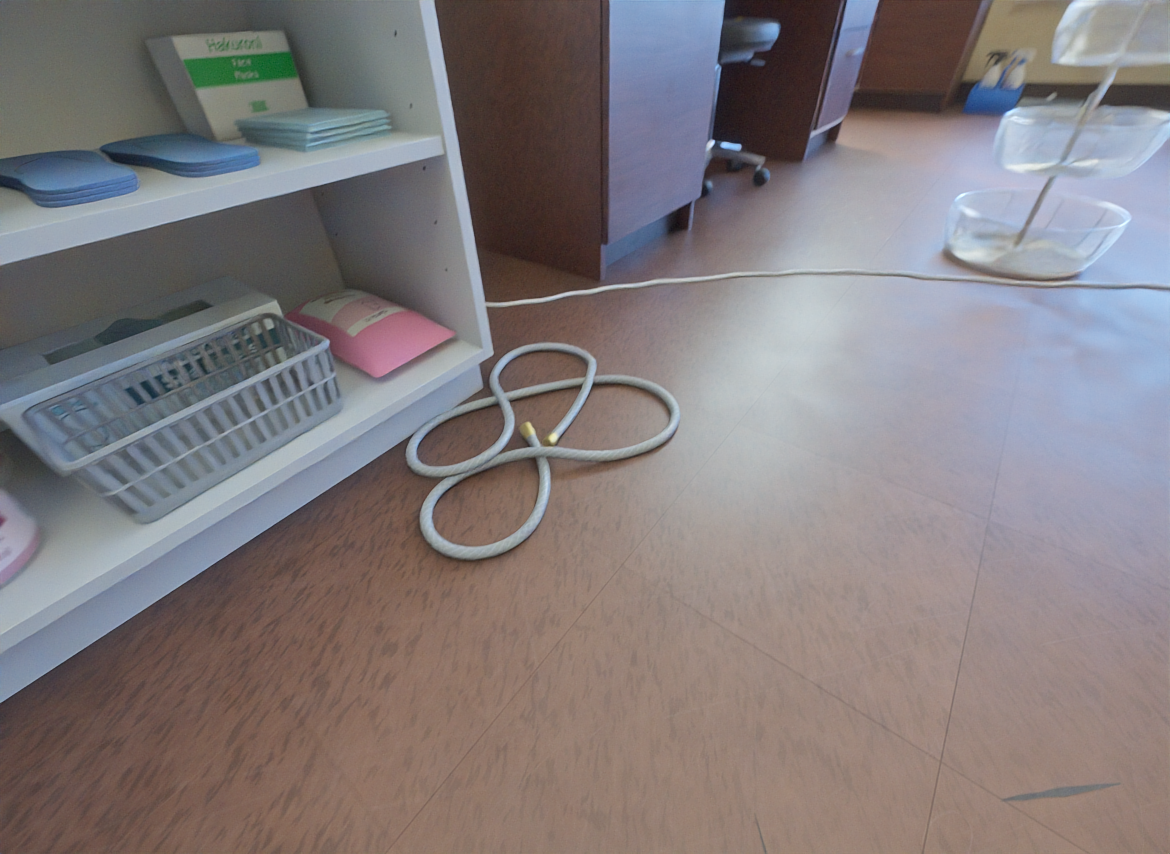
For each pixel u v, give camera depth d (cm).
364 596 51.9
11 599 43.4
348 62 58.7
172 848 36.4
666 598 50.1
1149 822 34.9
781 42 174.4
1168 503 56.3
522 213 115.7
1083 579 49.5
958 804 36.2
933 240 121.1
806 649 45.4
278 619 50.4
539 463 64.7
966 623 46.6
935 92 256.6
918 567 51.5
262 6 63.2
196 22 62.8
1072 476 60.1
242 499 52.8
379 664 46.3
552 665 45.4
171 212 39.5
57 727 43.3
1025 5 245.2
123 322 63.0
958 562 51.7
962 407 71.2
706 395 76.4
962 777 37.4
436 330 72.6
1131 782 36.7
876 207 142.8
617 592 50.9
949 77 246.4
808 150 201.4
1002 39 255.7
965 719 40.4
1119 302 92.8
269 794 38.7
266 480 54.2
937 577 50.5
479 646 47.1
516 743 40.6
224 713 43.5
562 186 104.4
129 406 55.1
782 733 40.3
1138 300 93.1
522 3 88.7
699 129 116.6
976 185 154.8
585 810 37.0
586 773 38.8
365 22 53.6
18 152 55.5
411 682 44.8
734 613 48.5
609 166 95.5
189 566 54.1
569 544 55.9
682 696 42.8
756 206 148.9
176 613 51.4
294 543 57.8
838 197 152.0
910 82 256.3
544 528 57.8
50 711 44.4
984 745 39.0
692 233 133.3
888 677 43.2
